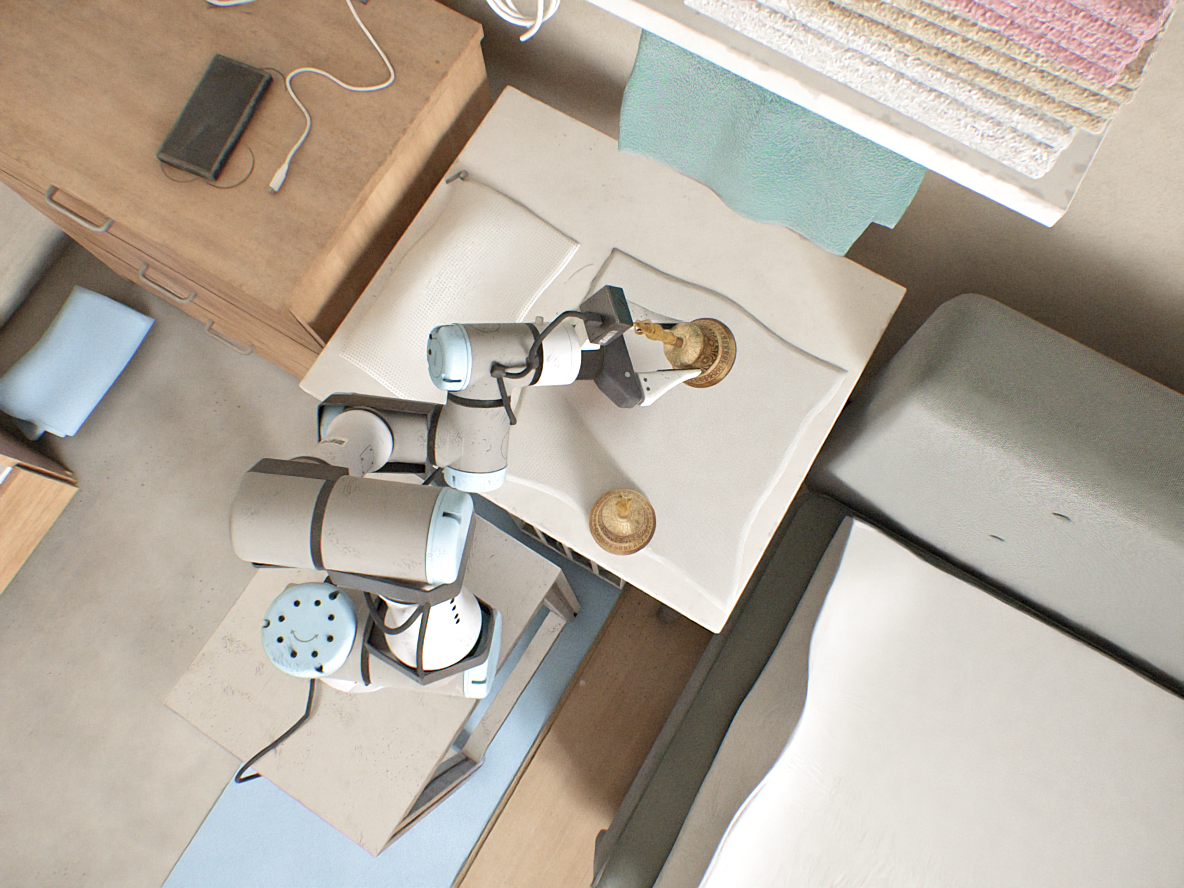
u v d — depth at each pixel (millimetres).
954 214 1162
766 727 1236
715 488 1064
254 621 1041
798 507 1393
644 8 514
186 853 1684
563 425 1086
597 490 1066
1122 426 937
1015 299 1254
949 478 1114
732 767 1275
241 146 1085
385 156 1078
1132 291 1110
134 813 1704
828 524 1374
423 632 703
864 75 477
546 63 1361
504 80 1473
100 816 1704
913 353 1002
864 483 1303
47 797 1714
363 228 1135
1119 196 985
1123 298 1131
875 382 1198
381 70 1107
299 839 1686
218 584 1807
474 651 832
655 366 1102
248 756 1005
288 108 1096
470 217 1138
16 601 1806
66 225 1619
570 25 1245
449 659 805
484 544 1058
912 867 1251
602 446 1079
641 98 904
